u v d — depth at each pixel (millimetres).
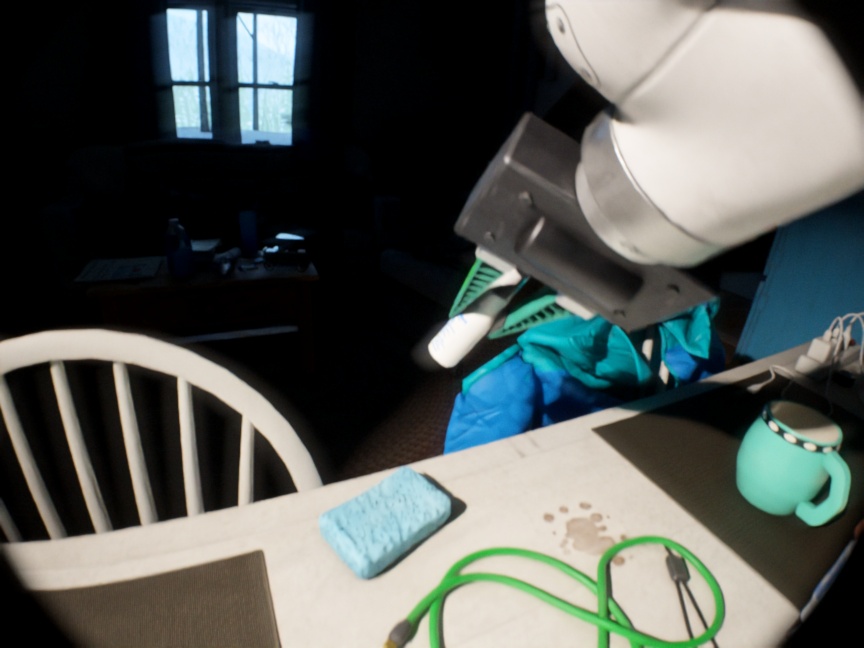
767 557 348
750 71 96
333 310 2681
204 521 364
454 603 314
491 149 4130
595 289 210
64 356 357
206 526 359
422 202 4049
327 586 320
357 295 2950
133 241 2256
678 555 359
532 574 341
